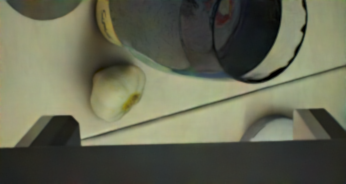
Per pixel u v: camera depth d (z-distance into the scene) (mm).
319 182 81
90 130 547
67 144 141
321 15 649
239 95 624
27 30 498
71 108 533
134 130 569
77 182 83
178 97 585
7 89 501
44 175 85
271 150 91
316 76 667
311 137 135
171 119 587
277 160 87
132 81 511
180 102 587
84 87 535
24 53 502
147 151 92
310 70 659
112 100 507
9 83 501
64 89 526
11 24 491
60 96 526
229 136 626
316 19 647
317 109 155
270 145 92
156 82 569
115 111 516
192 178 83
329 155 88
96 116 547
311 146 91
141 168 86
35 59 507
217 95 607
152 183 82
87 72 533
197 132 605
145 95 567
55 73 519
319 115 149
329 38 662
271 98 641
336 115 694
